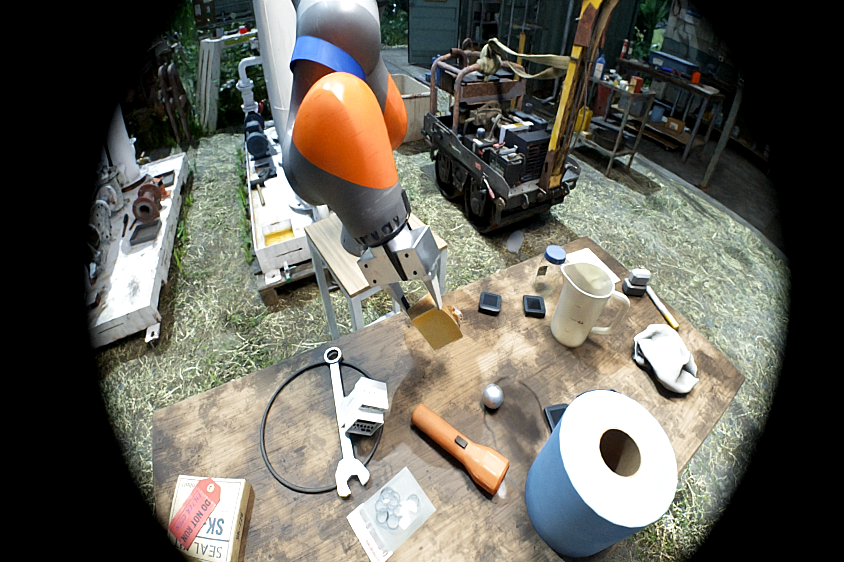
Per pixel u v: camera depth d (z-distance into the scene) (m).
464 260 2.288
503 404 0.634
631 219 2.802
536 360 0.710
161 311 1.816
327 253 1.053
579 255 0.980
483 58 2.211
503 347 0.731
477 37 6.715
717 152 3.131
